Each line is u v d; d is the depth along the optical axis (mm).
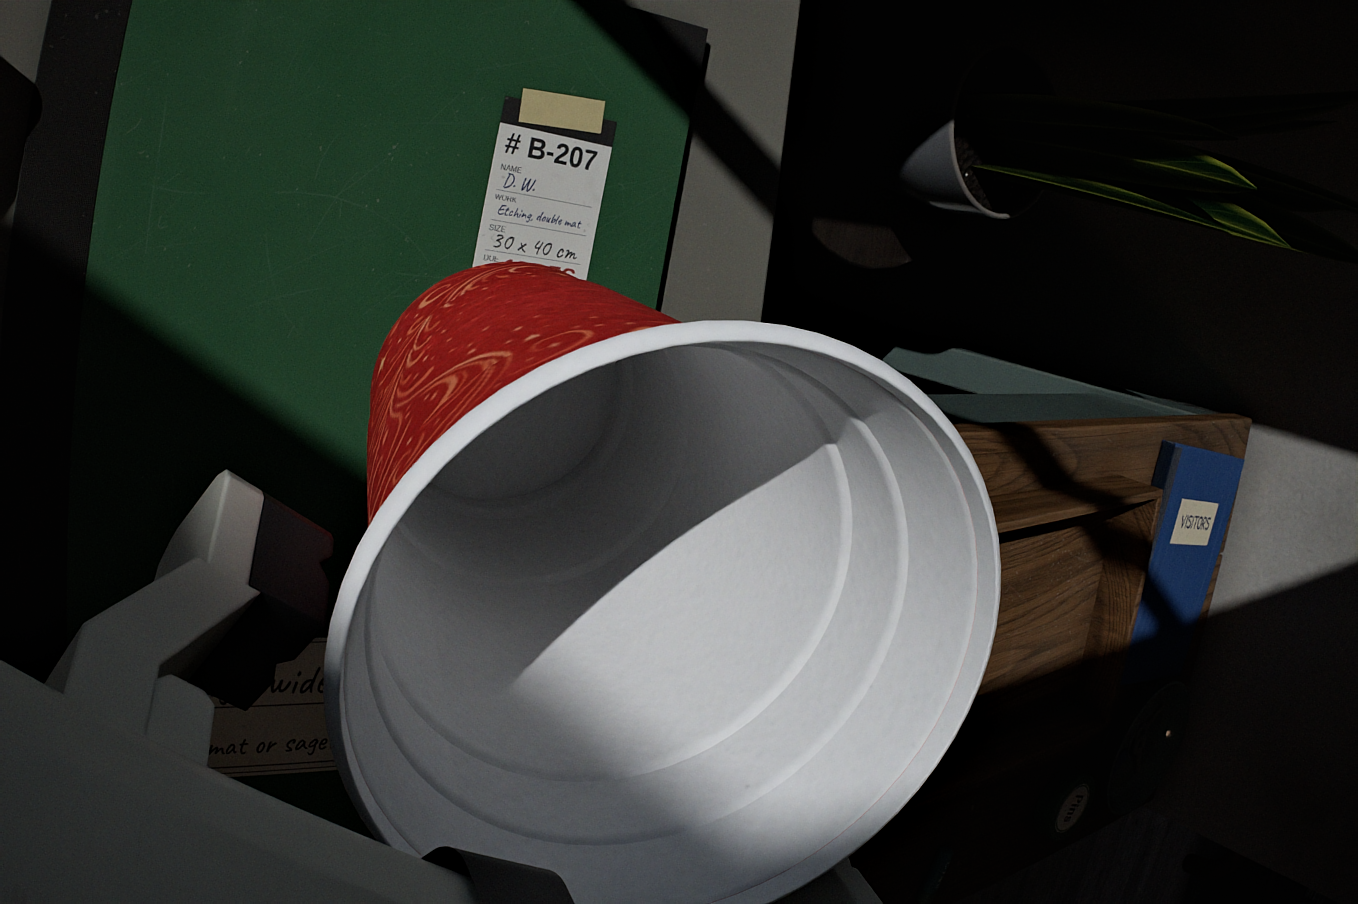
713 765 156
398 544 181
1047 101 785
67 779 65
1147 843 2996
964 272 1268
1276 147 936
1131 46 1062
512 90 504
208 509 114
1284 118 692
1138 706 912
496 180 510
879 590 150
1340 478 897
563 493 224
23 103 384
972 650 137
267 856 74
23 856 58
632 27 532
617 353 106
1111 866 2878
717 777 154
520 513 221
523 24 498
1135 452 836
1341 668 890
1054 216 1160
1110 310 1108
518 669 174
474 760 146
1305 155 911
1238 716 980
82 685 80
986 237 1239
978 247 1249
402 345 177
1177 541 889
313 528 121
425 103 481
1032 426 754
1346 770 877
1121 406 994
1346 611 889
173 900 65
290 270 464
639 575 196
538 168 521
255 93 435
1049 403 950
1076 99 761
